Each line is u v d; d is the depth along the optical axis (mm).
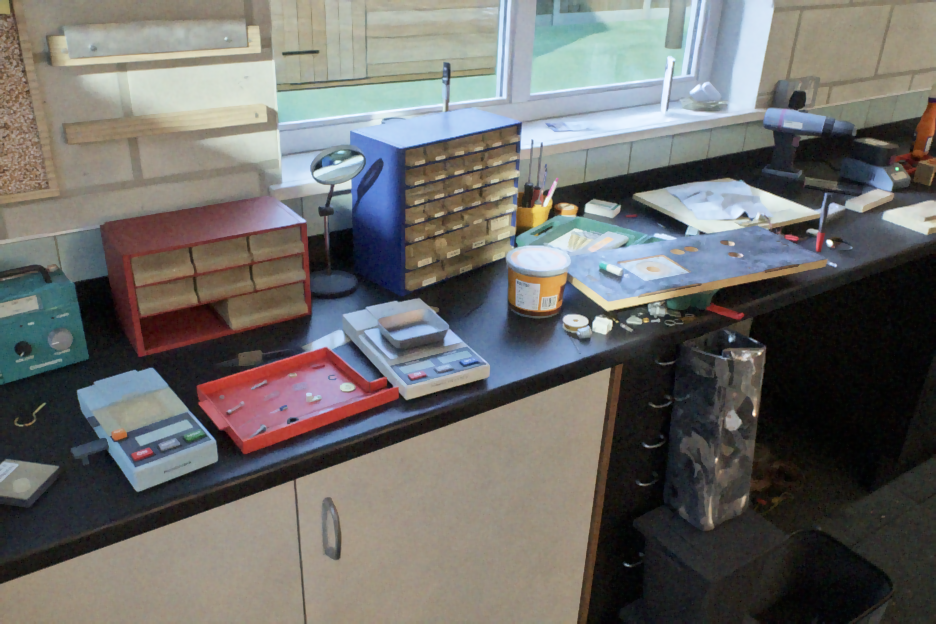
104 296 1477
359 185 1562
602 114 2191
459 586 1467
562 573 1639
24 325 1234
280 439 1147
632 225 1957
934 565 2257
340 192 1671
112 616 1073
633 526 1721
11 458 1095
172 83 1412
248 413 1202
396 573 1356
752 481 2558
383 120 1744
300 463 1123
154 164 1449
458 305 1546
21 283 1252
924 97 2793
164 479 1051
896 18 2533
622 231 1836
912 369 2314
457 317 1502
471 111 1698
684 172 2237
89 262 1444
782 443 2744
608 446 1540
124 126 1371
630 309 1556
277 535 1178
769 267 1620
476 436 1333
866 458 2548
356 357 1362
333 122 1803
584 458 1526
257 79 1492
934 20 2656
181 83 1420
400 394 1266
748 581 1628
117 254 1285
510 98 2046
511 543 1503
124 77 1366
